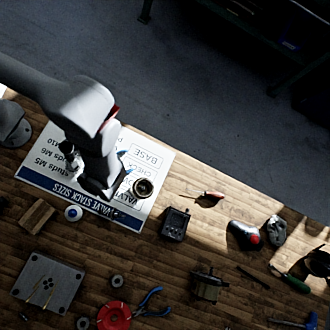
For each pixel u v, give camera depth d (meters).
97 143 0.402
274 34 1.789
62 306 0.733
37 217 0.767
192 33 2.133
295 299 0.960
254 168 2.021
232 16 1.729
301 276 0.985
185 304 0.860
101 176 0.513
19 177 0.811
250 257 0.950
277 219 0.975
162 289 0.837
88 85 0.341
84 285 0.798
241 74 2.172
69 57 1.832
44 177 0.829
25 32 1.789
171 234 0.867
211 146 1.968
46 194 0.823
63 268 0.753
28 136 0.833
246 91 2.150
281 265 0.974
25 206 0.801
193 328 0.851
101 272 0.817
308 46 1.845
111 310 0.798
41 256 0.745
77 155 0.868
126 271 0.835
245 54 2.225
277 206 1.020
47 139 0.855
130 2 2.046
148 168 0.920
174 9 2.137
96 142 0.401
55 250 0.797
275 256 0.975
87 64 1.854
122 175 0.599
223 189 0.978
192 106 1.996
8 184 0.801
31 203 0.807
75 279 0.755
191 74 2.052
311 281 0.991
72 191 0.842
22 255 0.773
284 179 2.069
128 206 0.876
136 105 1.884
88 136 0.351
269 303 0.932
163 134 1.891
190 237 0.910
